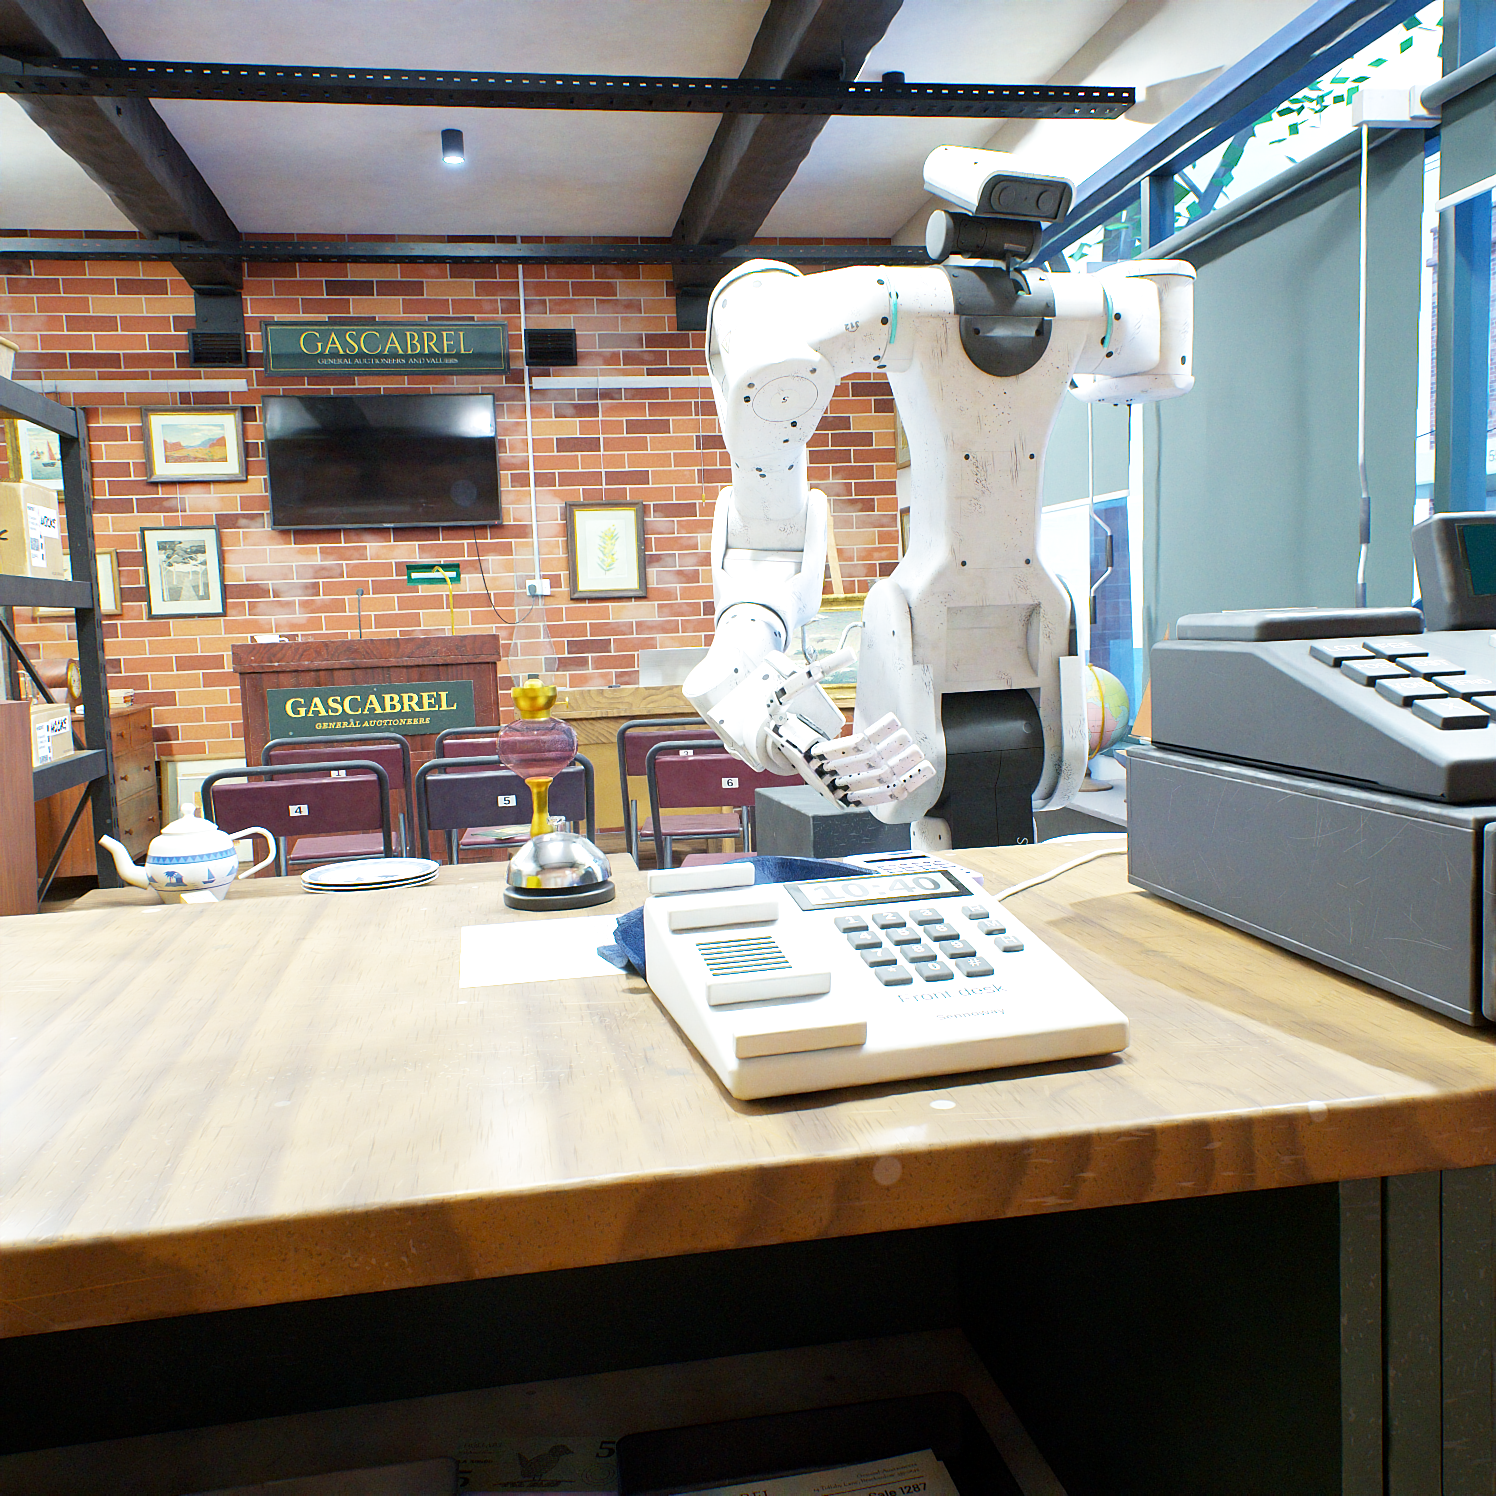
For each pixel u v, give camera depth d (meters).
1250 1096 0.597
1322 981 0.768
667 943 0.727
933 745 1.475
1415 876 0.693
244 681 5.622
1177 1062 0.644
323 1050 0.714
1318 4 3.636
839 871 0.896
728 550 1.636
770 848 2.416
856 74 4.441
